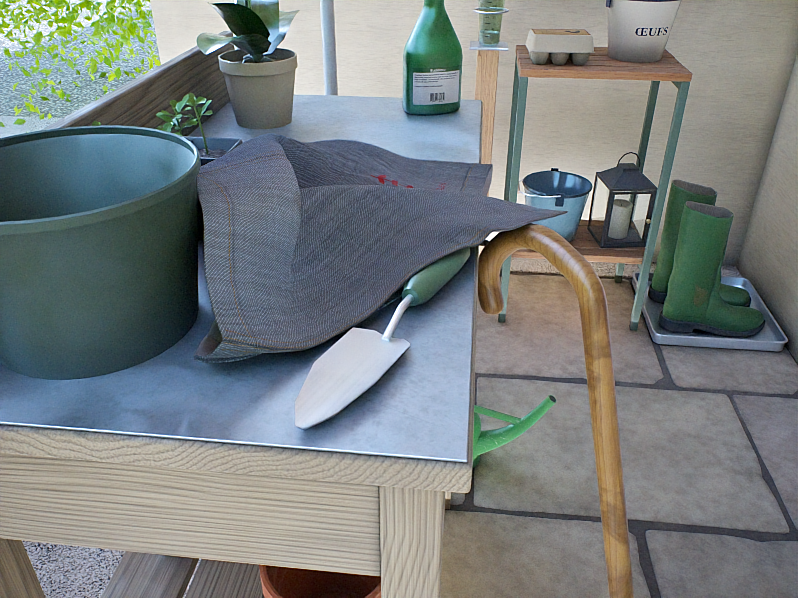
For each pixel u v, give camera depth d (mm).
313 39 2078
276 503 444
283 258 506
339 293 525
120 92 709
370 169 696
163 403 421
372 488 427
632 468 1502
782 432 1603
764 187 2111
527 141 2163
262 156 565
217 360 449
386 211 603
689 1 1909
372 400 424
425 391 431
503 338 1935
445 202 628
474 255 590
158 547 482
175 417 410
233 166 545
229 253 456
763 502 1417
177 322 470
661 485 1459
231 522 459
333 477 394
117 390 432
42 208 516
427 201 621
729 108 2042
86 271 398
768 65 1969
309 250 570
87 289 405
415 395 428
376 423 405
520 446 1562
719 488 1451
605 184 1872
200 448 394
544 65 1665
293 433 398
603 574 1270
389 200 613
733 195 2176
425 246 556
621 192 1842
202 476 439
